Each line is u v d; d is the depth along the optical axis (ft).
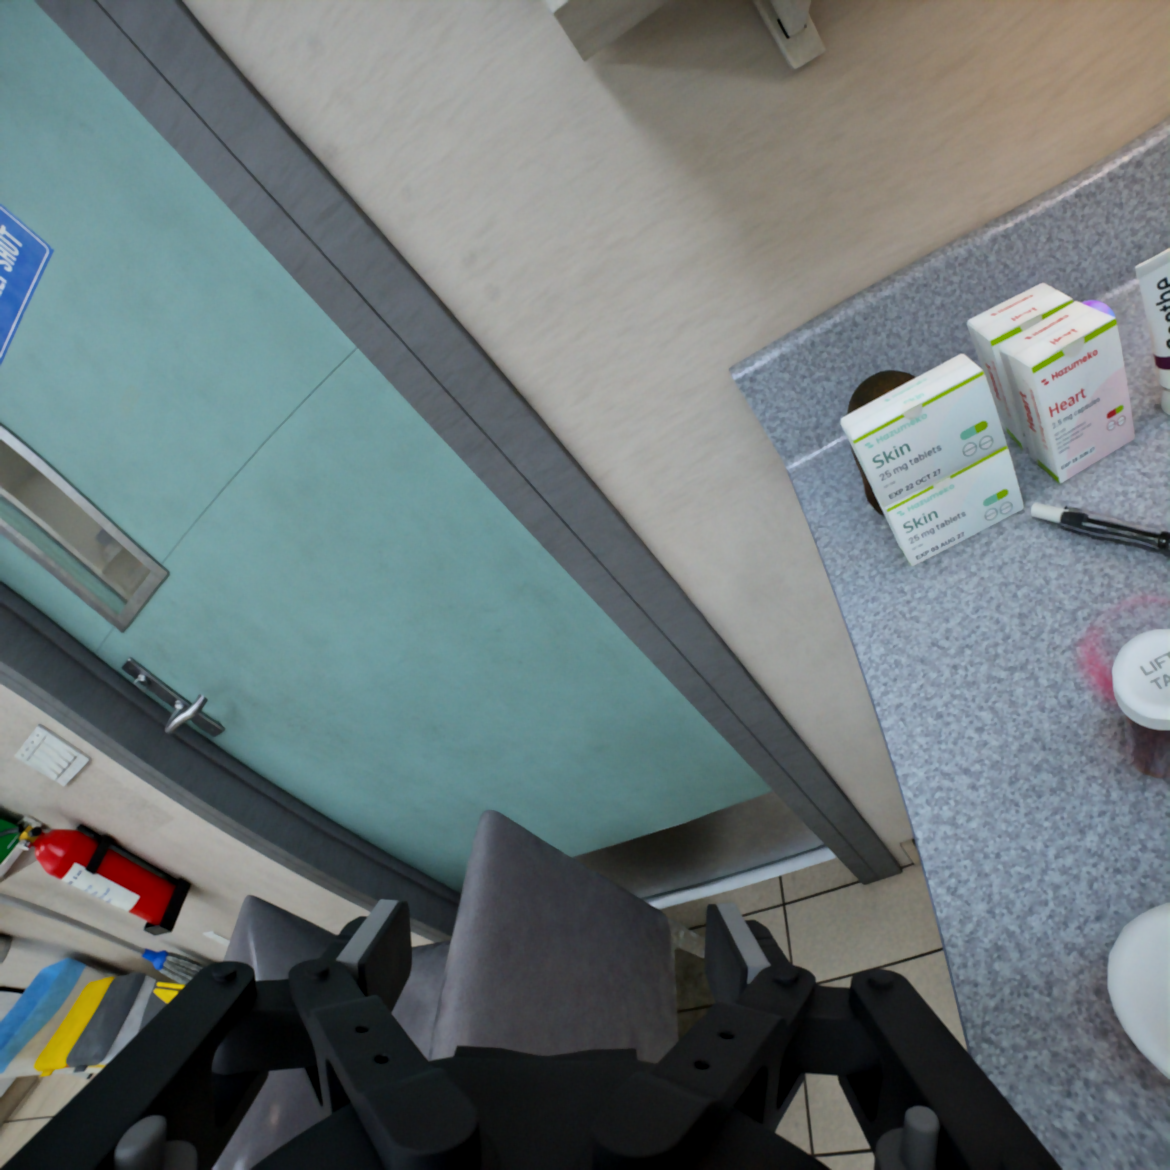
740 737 2.575
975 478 1.085
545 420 1.732
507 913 2.232
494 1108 0.247
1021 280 1.324
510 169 1.298
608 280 1.475
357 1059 0.249
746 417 1.707
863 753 2.712
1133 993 0.426
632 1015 2.484
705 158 1.272
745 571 2.060
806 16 0.981
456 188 1.325
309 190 1.274
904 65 1.092
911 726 1.004
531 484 1.825
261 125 1.162
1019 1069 0.582
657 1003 2.681
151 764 3.018
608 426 1.740
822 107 1.172
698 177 1.303
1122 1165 0.498
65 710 2.732
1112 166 1.129
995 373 1.141
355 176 1.292
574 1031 2.153
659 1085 0.236
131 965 6.908
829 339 1.479
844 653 2.298
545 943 2.301
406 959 0.476
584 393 1.677
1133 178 1.136
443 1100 0.219
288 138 1.187
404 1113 0.208
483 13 1.062
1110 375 0.948
